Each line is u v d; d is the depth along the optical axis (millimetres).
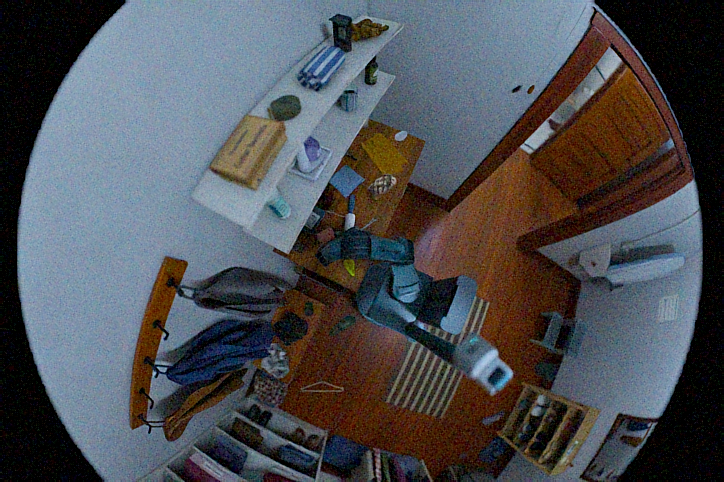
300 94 536
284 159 491
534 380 1800
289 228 779
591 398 1035
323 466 1539
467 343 362
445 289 776
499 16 453
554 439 1000
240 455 990
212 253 661
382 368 1853
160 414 531
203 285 671
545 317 1941
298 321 1427
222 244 697
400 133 1311
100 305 274
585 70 394
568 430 947
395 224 2116
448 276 2024
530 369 1829
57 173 100
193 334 691
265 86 520
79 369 180
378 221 1218
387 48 873
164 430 427
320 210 1217
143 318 421
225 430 1313
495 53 640
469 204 2174
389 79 941
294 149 496
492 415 1733
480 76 798
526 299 1982
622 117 846
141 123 251
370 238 708
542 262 2019
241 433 1261
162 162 349
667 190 349
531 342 1889
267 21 355
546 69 551
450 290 729
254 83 475
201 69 306
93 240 234
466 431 1708
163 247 446
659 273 609
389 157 1299
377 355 1877
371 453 1499
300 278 1846
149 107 249
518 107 833
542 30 389
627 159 1098
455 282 718
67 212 152
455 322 684
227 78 386
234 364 805
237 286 695
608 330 1221
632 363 747
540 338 1896
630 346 859
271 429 1600
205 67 311
